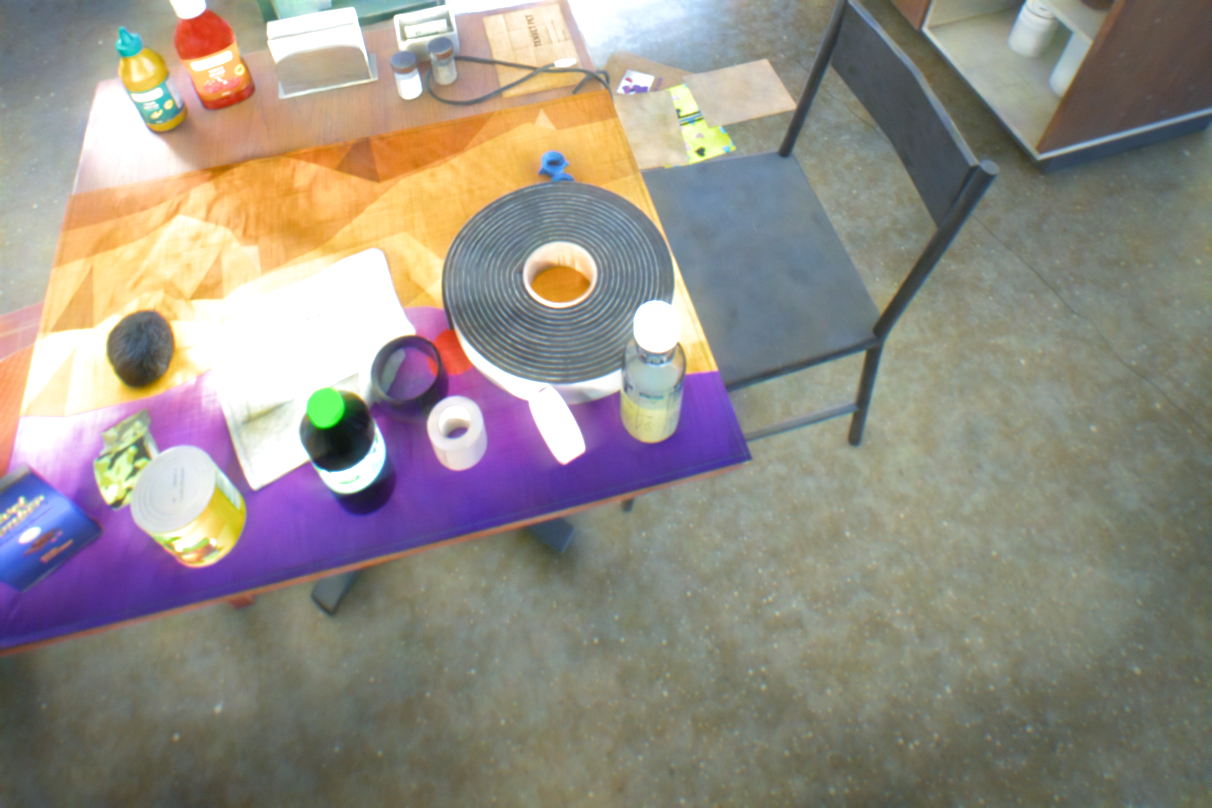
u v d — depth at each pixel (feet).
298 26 4.036
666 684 4.302
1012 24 7.240
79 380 3.162
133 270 3.507
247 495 2.831
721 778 4.015
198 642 4.545
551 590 4.643
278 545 2.713
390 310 3.217
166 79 3.943
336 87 4.223
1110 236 6.064
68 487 2.877
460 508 2.768
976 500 4.849
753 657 4.365
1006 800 3.877
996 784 3.925
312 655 4.476
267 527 2.754
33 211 6.765
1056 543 4.661
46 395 3.125
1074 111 5.916
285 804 4.027
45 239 6.558
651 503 4.943
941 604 4.485
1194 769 3.874
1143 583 4.491
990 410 5.218
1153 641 4.295
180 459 2.615
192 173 3.874
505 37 4.421
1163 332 5.515
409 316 3.290
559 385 2.897
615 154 3.825
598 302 3.112
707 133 6.986
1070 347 5.481
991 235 6.130
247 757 4.169
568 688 4.313
